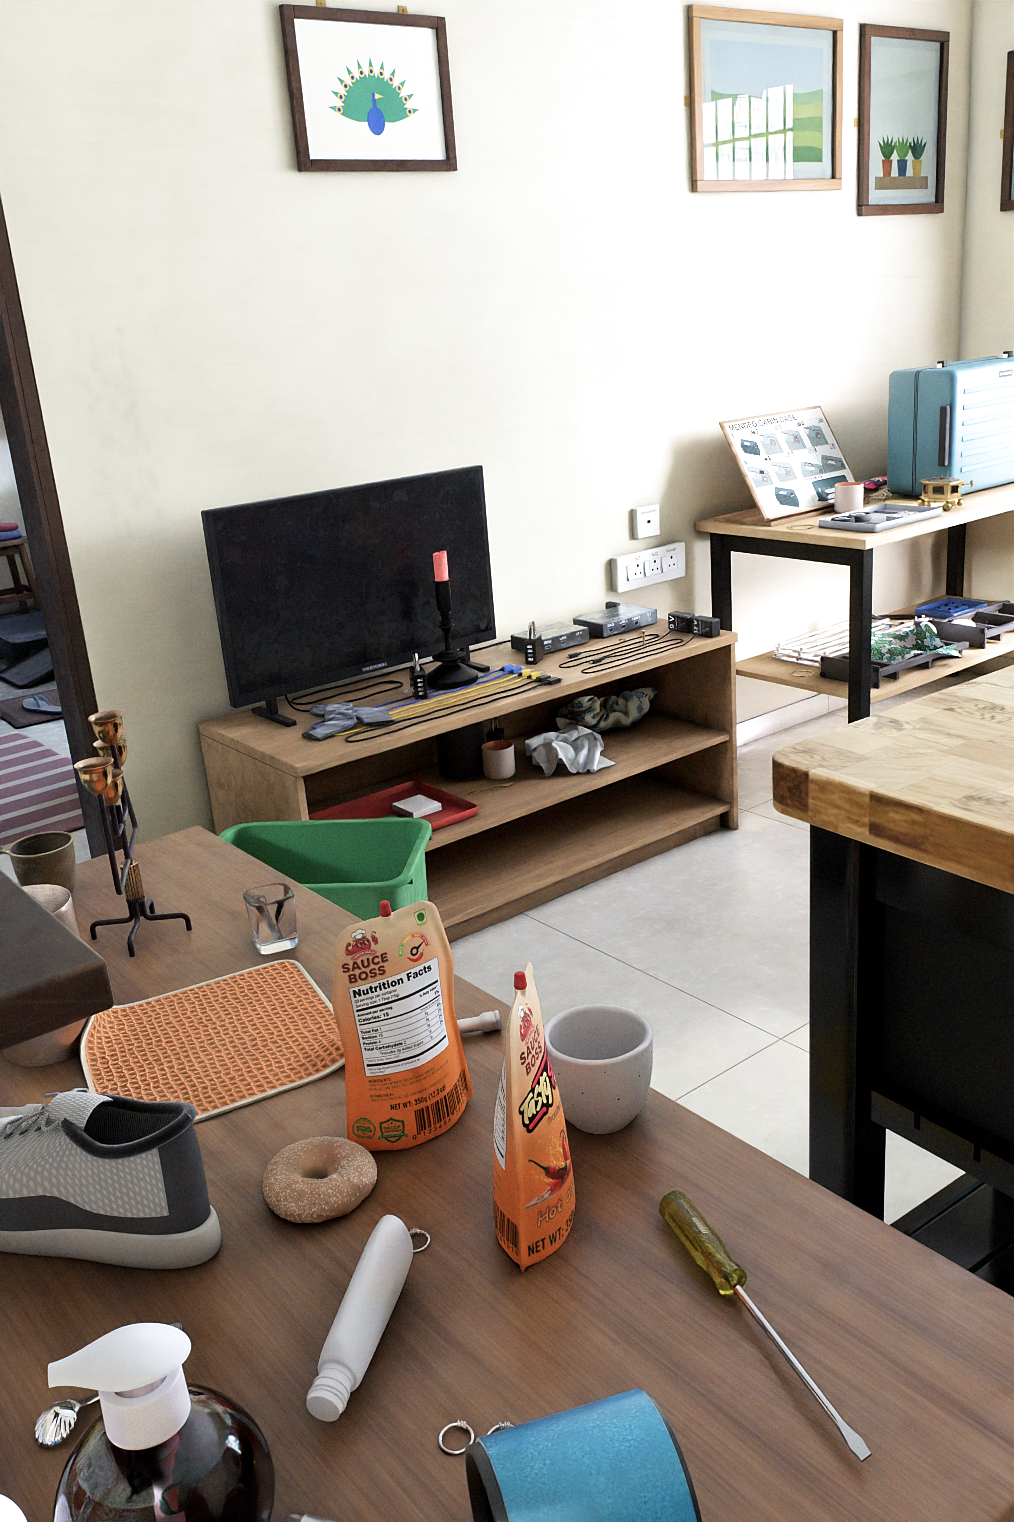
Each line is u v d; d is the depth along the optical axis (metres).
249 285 2.784
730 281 3.668
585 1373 0.808
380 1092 1.023
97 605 2.728
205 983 1.321
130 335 2.648
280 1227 0.960
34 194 2.476
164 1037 1.226
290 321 2.861
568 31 3.148
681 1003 2.664
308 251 2.851
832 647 3.983
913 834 1.259
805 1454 0.740
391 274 2.991
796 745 1.430
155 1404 0.648
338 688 3.094
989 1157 1.369
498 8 3.014
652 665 3.140
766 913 3.017
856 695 3.504
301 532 2.822
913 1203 2.038
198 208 2.679
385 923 1.004
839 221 3.895
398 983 1.011
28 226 2.482
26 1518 0.739
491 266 3.157
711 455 3.772
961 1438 0.742
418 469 3.153
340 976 0.994
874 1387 0.781
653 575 3.692
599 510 3.548
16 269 2.485
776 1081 2.378
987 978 1.348
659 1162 0.998
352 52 2.804
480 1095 1.102
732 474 3.845
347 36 2.789
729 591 3.814
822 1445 0.745
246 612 2.781
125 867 1.391
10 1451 0.784
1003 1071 1.362
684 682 3.489
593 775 3.179
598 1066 0.994
